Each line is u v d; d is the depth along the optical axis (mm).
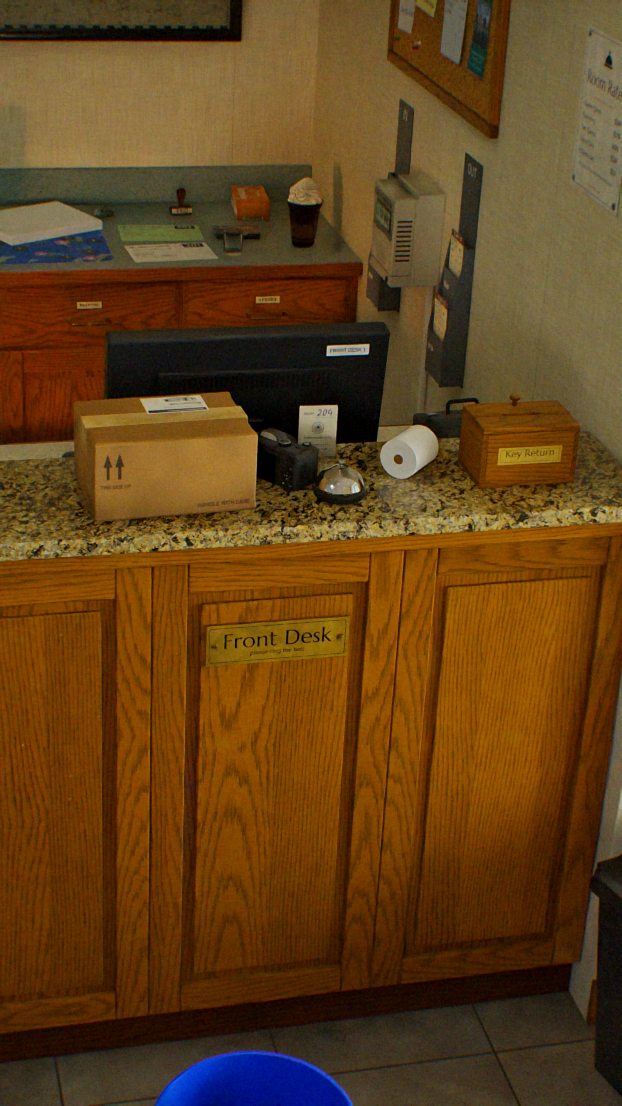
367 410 3184
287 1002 3349
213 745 3015
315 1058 3306
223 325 4628
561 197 3287
